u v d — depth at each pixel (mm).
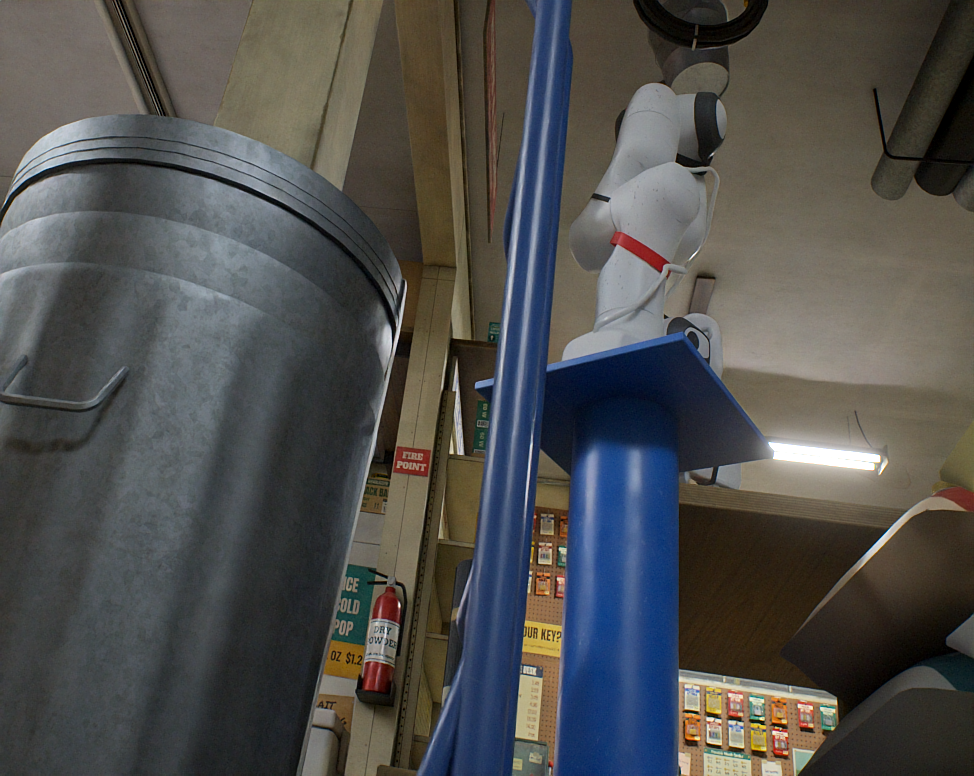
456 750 437
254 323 918
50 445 829
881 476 5760
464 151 4053
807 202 4013
